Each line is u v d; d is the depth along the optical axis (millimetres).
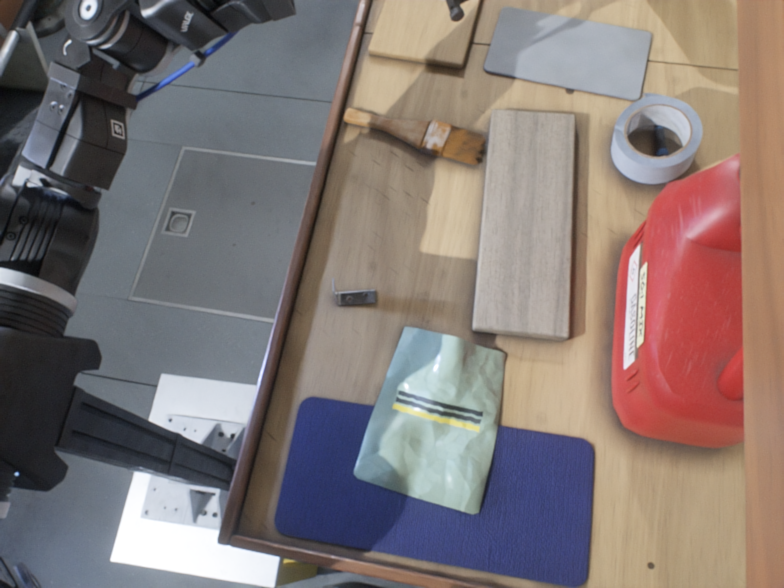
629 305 727
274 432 772
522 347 791
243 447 752
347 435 762
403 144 914
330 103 2101
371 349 803
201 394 1271
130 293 1889
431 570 704
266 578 1136
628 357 699
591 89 925
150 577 1593
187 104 2139
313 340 813
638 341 651
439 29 974
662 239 655
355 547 715
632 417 698
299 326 821
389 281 836
